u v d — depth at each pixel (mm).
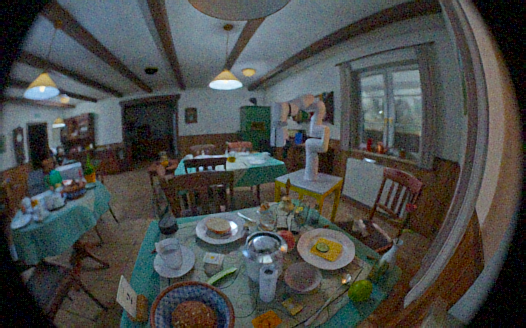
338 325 184
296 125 3621
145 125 5962
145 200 2204
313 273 333
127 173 3657
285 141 815
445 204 823
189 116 4418
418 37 781
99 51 985
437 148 946
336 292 271
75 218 478
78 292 335
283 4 416
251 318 232
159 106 6212
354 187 2069
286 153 835
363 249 415
